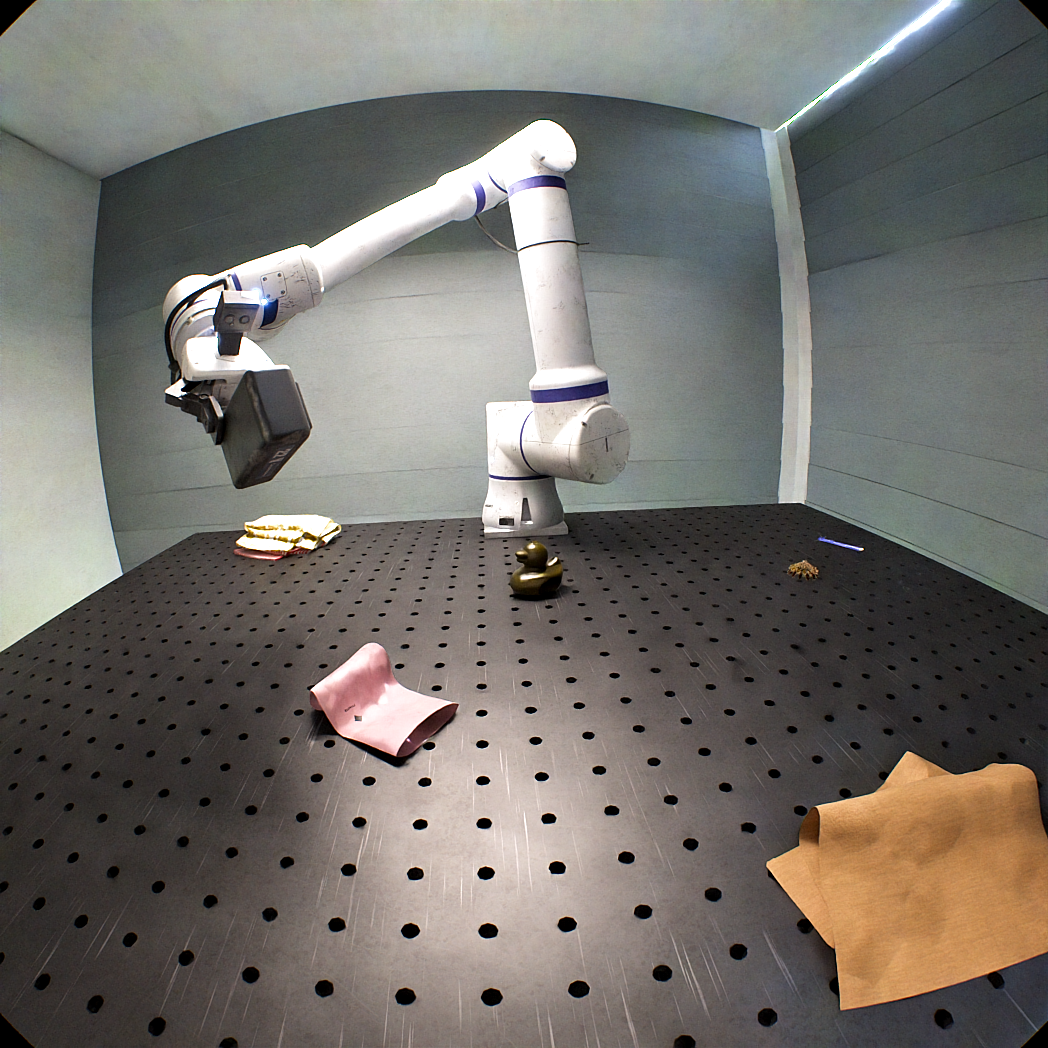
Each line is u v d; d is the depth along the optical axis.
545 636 0.620
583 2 0.874
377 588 0.790
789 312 1.801
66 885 0.168
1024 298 0.679
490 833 0.307
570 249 0.773
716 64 1.126
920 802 0.212
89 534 1.580
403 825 0.311
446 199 0.752
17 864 0.163
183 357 0.385
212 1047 0.110
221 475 1.779
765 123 1.480
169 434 1.694
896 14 0.603
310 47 0.956
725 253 1.719
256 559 0.944
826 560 0.833
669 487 1.983
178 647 0.551
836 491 1.721
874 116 0.957
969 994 0.102
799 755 0.352
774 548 0.923
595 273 1.712
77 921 0.148
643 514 1.233
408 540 1.063
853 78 0.955
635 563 0.878
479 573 0.853
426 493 1.893
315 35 0.901
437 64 1.204
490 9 0.909
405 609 0.708
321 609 0.703
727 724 0.415
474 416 1.832
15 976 0.095
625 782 0.355
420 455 1.851
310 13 0.790
